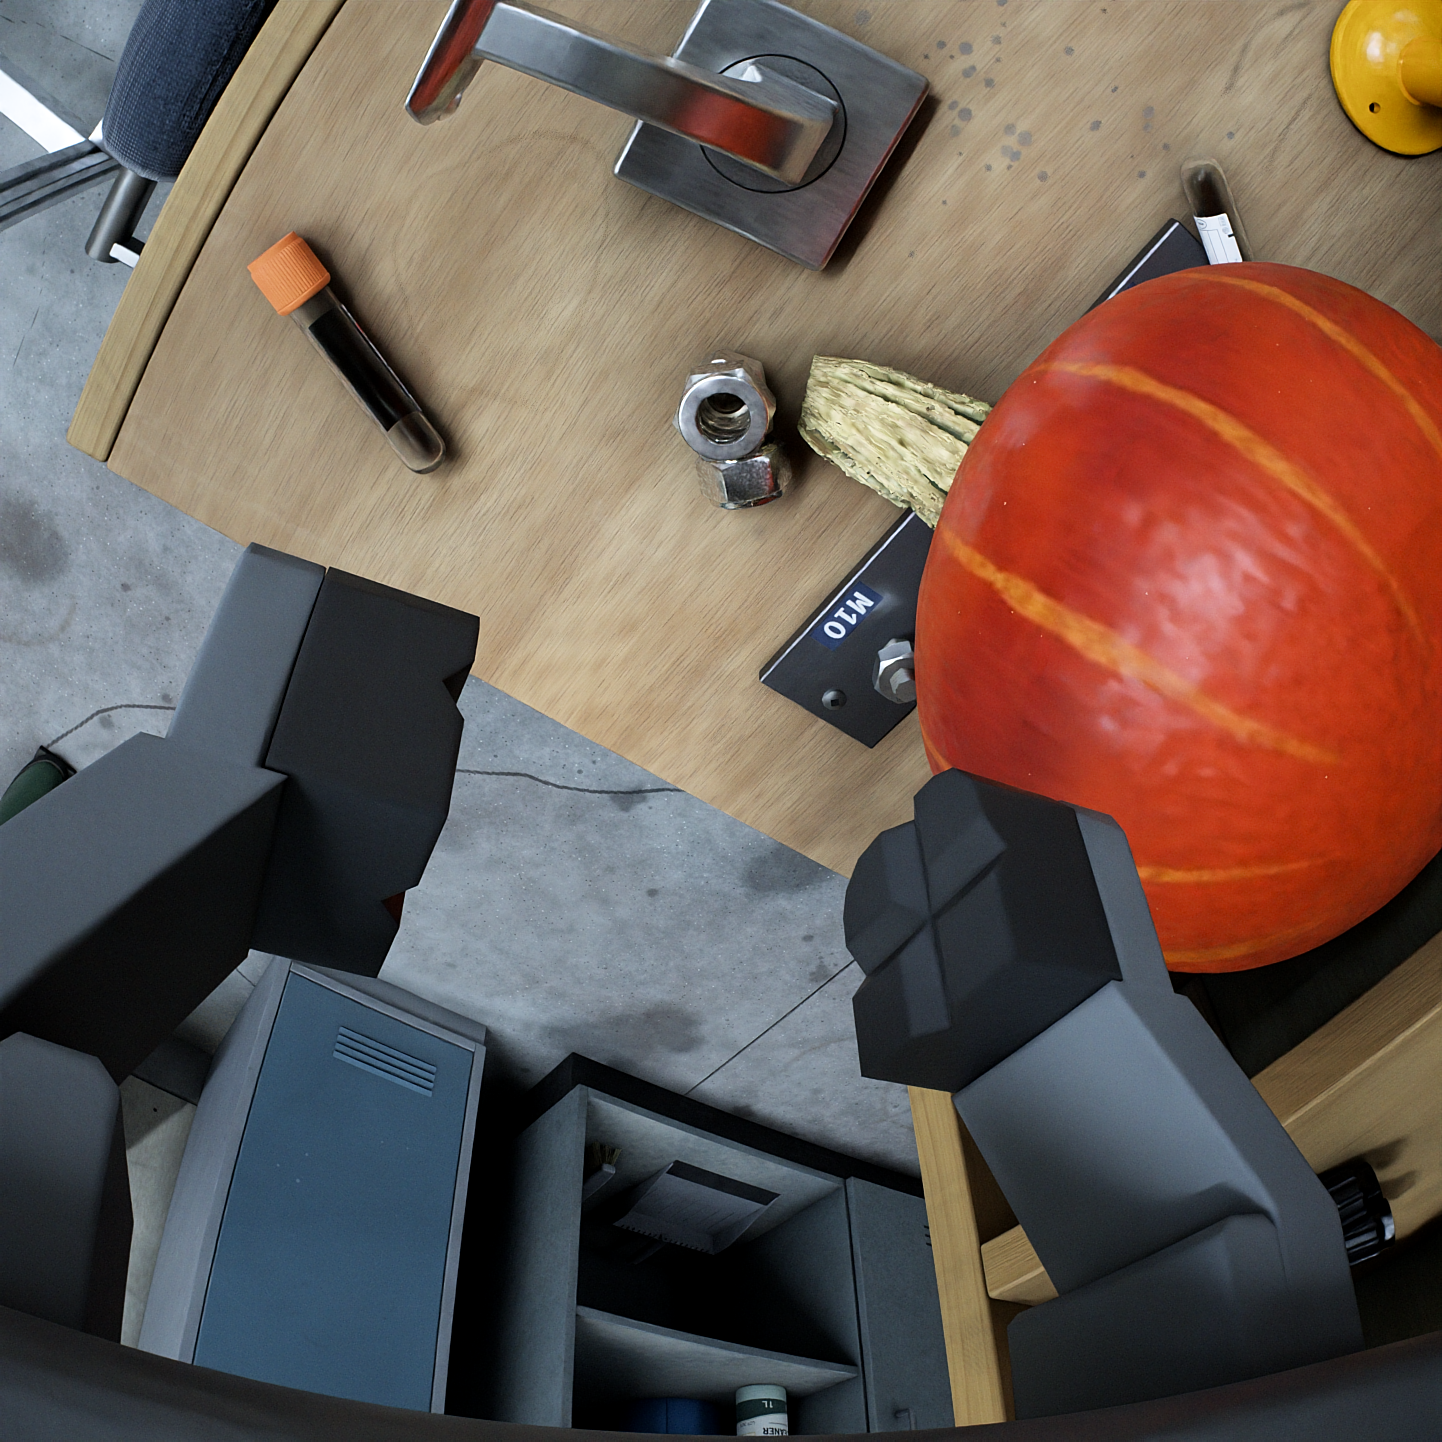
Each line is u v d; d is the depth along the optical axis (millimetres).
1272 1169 59
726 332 287
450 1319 1377
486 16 162
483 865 1595
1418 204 251
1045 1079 71
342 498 314
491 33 164
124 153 279
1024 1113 72
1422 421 156
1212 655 162
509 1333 1525
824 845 400
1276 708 160
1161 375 170
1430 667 160
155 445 300
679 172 249
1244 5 221
